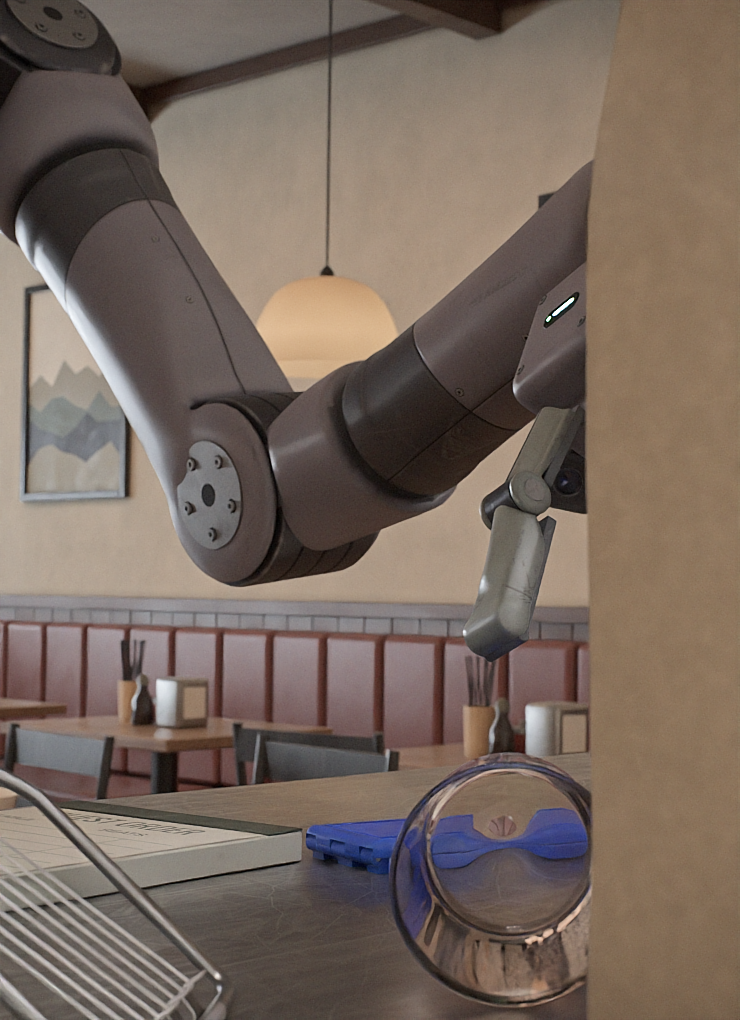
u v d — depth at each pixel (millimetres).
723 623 240
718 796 239
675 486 245
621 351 251
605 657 251
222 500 884
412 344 785
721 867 239
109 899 414
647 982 244
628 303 251
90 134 995
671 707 244
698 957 239
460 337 757
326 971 339
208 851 445
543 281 716
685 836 242
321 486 835
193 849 441
